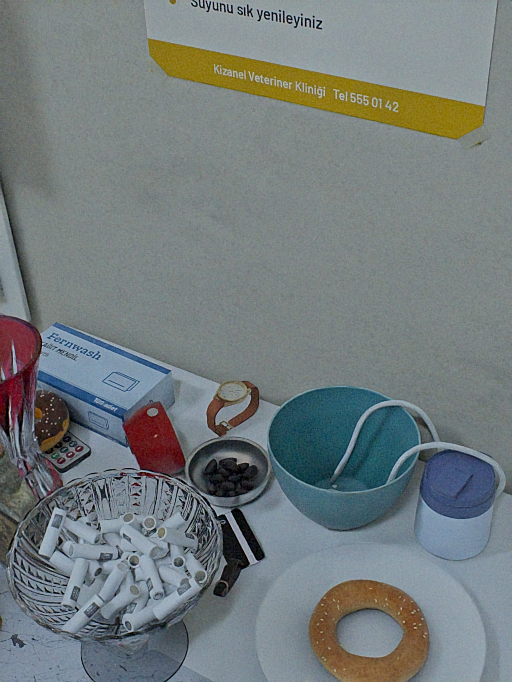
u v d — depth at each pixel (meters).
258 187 1.164
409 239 1.086
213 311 1.336
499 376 1.127
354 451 1.229
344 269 1.164
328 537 1.163
